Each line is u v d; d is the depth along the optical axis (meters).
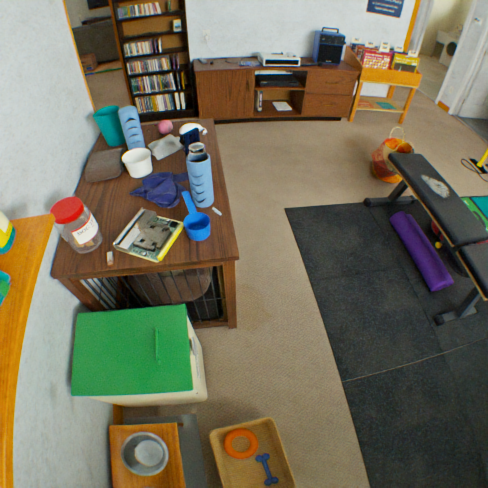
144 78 2.390
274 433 1.014
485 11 2.103
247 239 1.791
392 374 1.257
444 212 1.374
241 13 2.134
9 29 0.539
